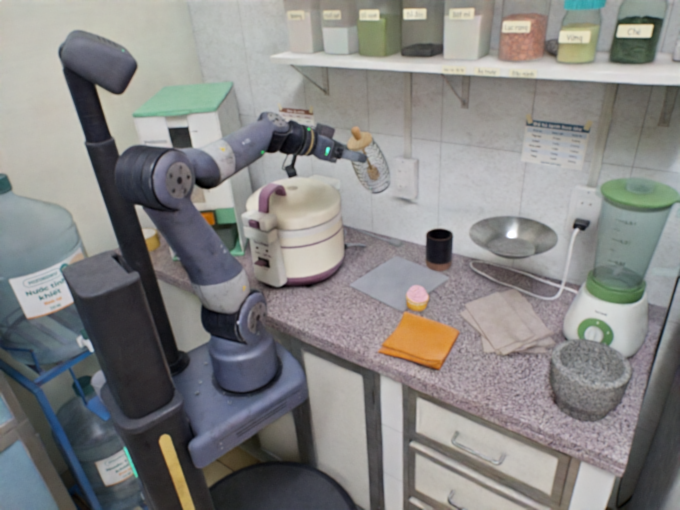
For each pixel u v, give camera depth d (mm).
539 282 1453
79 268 866
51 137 1554
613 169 1246
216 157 893
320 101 1668
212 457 1031
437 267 1525
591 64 1033
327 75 1602
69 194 1641
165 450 976
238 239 1782
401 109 1508
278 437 1768
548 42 1132
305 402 1541
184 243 865
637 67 979
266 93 1790
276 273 1434
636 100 1153
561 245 1411
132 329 855
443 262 1515
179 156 789
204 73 1926
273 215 1365
